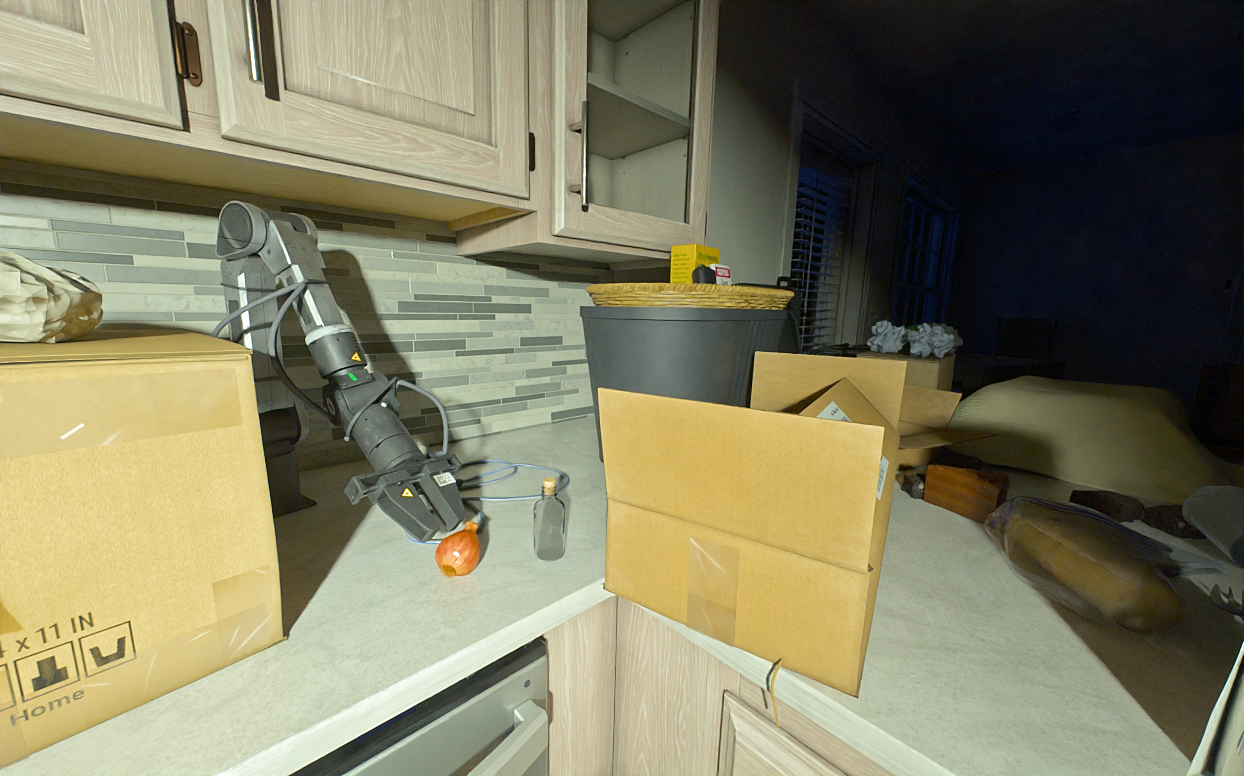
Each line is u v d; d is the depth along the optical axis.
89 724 0.336
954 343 1.165
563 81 0.745
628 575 0.492
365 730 0.368
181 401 0.353
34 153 0.571
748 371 0.935
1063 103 2.666
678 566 0.453
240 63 0.481
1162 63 2.230
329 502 0.730
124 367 0.327
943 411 0.997
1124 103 2.653
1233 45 2.073
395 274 0.927
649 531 0.469
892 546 0.624
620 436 0.455
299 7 0.512
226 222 0.579
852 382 0.791
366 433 0.573
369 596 0.497
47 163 0.612
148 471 0.343
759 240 1.838
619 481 0.475
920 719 0.358
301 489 0.779
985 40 2.069
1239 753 0.295
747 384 0.952
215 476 0.373
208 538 0.375
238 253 0.586
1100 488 0.844
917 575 0.556
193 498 0.365
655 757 0.574
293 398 0.699
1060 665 0.416
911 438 0.892
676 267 0.925
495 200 0.716
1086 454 0.880
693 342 0.770
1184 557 0.584
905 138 2.777
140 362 0.332
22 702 0.310
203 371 0.360
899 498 0.786
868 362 0.776
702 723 0.510
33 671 0.312
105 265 0.661
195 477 0.364
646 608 0.522
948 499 0.736
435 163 0.627
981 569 0.571
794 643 0.398
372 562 0.562
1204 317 3.197
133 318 0.687
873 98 2.384
